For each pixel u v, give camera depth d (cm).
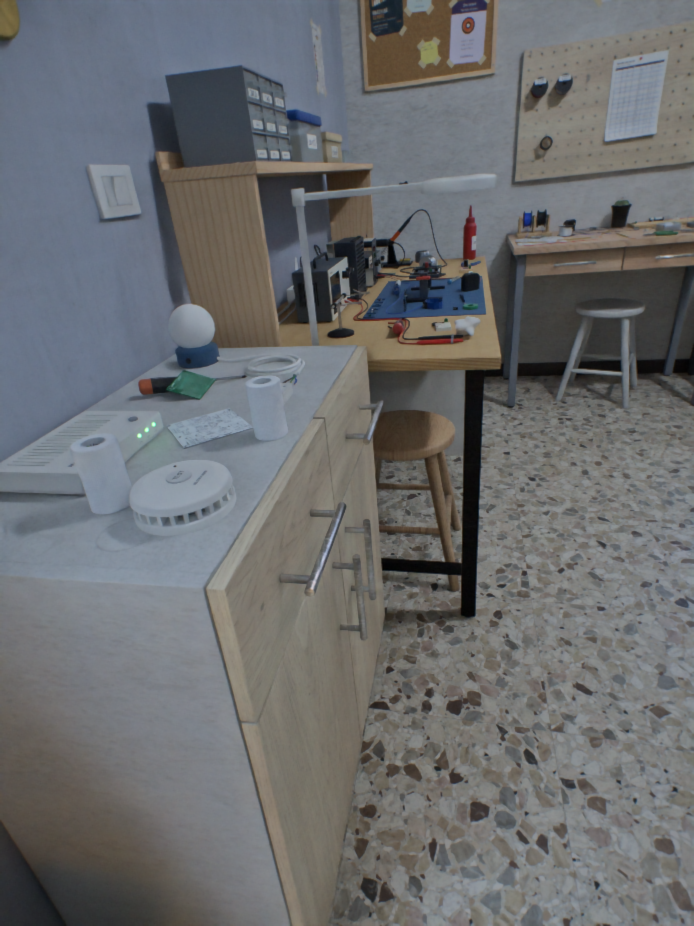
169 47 111.0
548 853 96.7
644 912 88.9
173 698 52.8
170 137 111.4
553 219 271.0
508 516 187.7
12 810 70.6
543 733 116.1
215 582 45.4
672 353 283.7
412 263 228.4
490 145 261.5
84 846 71.7
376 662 136.2
